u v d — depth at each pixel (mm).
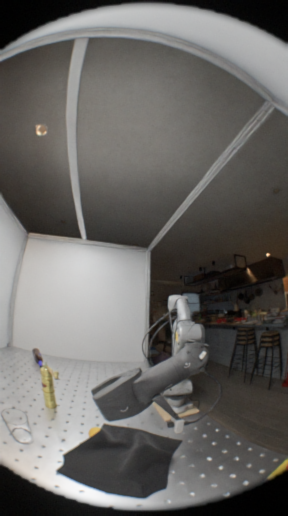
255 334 2058
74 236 2555
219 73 379
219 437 196
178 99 629
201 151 1026
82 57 123
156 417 356
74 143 421
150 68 419
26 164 1019
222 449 139
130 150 1061
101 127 838
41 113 599
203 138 906
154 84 534
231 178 1253
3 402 188
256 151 894
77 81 200
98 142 965
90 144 973
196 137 907
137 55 323
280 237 2244
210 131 835
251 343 1954
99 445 172
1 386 267
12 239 856
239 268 3054
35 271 1022
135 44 239
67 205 1724
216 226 2133
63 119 709
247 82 157
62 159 1072
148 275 1278
